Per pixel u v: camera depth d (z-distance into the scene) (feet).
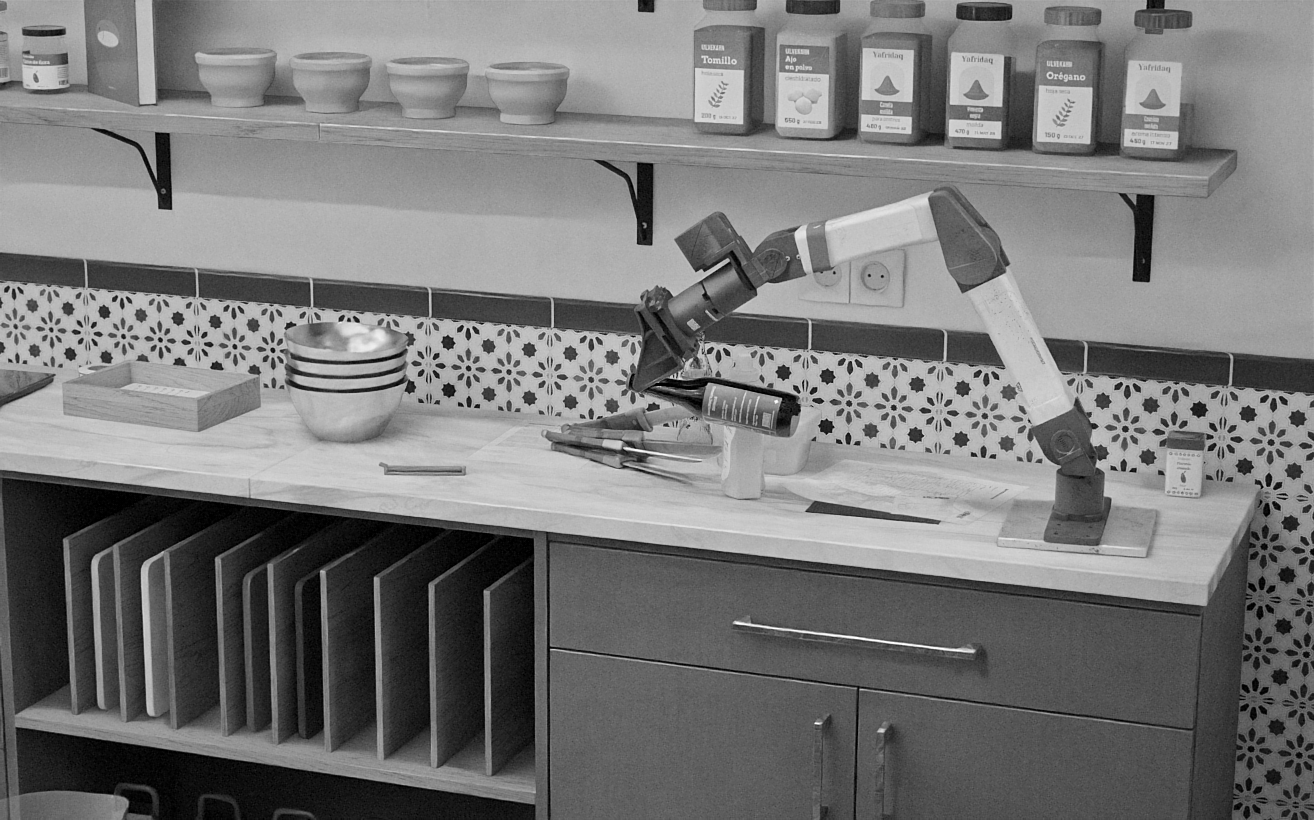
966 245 10.804
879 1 11.634
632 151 11.706
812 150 11.495
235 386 12.898
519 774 12.031
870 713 11.177
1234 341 11.813
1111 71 11.726
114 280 13.681
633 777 11.636
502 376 13.073
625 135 11.894
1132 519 11.188
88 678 12.774
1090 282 11.976
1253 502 11.678
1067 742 10.904
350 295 13.230
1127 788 10.860
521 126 12.150
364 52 12.952
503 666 12.012
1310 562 11.901
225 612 12.315
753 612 11.255
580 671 11.606
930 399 12.339
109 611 12.710
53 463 12.218
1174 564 10.712
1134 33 11.653
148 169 13.331
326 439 12.493
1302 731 12.093
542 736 11.746
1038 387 10.948
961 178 11.223
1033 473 12.042
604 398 12.910
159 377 13.312
